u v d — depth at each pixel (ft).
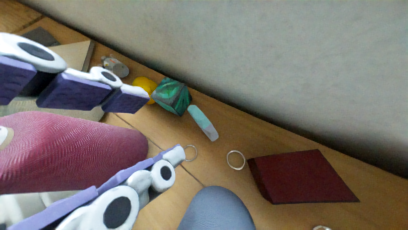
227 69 0.699
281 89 0.612
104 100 0.284
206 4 0.498
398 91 0.427
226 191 0.572
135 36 1.047
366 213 0.571
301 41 0.425
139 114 1.011
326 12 0.358
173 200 0.701
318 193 0.477
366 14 0.336
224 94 0.945
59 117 0.499
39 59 0.189
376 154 0.671
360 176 0.615
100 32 1.479
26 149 0.412
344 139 0.687
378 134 0.574
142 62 1.465
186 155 0.787
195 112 0.613
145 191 0.188
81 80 0.216
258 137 0.747
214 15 0.509
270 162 0.536
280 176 0.511
